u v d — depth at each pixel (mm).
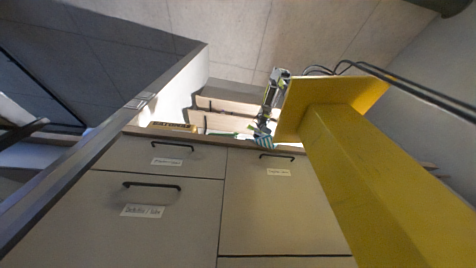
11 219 301
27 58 2161
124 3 1644
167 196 370
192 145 516
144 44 1988
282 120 330
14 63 2170
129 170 402
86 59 2163
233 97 1980
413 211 133
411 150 1780
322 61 2149
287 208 410
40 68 2286
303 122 318
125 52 2077
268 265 307
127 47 2023
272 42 1951
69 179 378
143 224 317
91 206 323
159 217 332
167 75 968
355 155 185
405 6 1639
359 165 174
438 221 127
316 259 332
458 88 1473
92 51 2070
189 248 302
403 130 1886
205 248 307
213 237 325
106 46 2015
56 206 311
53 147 529
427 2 1489
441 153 1532
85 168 415
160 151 469
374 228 148
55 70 2311
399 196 144
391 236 131
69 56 2130
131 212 329
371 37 1891
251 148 562
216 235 328
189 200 374
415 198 142
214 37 1911
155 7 1670
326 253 345
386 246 136
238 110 1534
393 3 1620
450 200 140
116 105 2902
